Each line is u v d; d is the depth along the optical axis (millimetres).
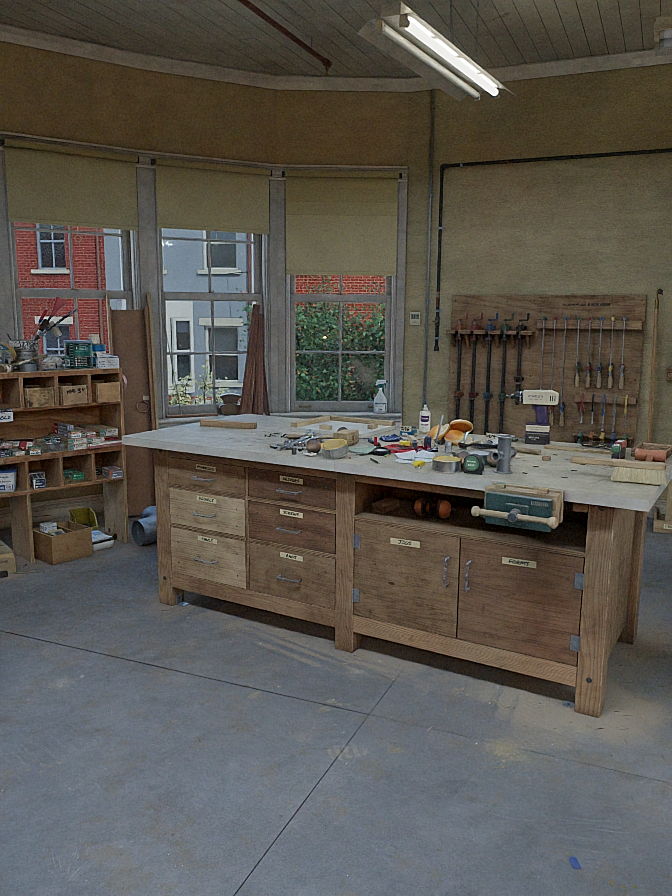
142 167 5350
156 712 2787
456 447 3426
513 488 2633
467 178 5685
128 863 2023
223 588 3604
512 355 5748
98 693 2923
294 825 2179
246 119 5653
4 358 4302
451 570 2982
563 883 1965
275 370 6069
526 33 4768
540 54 5149
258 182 5732
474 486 2781
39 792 2319
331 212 5853
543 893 1931
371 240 5899
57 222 5049
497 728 2699
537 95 5400
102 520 5343
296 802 2281
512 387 5787
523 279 5644
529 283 5632
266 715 2773
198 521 3620
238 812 2234
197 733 2651
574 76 5287
